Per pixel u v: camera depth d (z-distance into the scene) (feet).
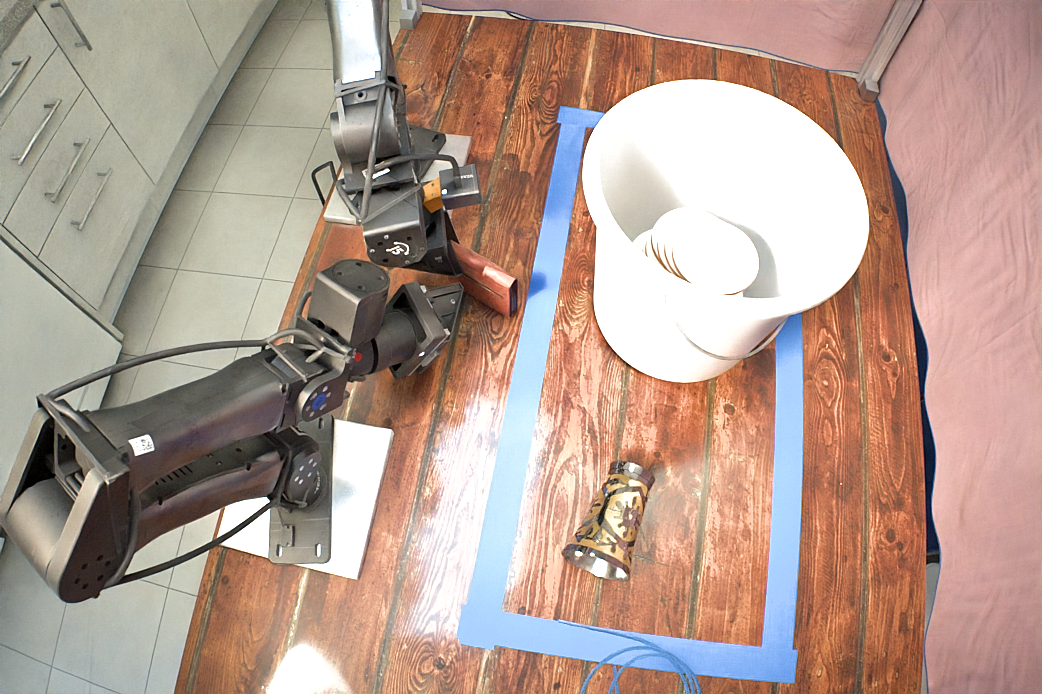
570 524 2.410
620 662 2.193
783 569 2.317
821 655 2.173
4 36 3.336
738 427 2.560
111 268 5.257
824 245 2.118
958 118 2.534
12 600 4.540
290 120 6.673
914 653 2.151
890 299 2.807
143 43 5.016
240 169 6.396
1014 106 2.053
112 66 4.688
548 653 2.212
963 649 1.908
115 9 4.518
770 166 2.307
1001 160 2.121
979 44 2.286
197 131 6.571
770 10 3.235
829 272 1.910
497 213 3.001
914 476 2.452
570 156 3.146
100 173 4.815
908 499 2.412
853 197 1.948
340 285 1.886
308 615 2.266
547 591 2.307
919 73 2.878
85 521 1.172
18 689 4.224
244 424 1.658
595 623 2.255
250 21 7.130
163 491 1.536
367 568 2.343
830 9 3.084
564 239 2.937
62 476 1.303
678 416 2.583
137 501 1.337
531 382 2.650
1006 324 2.054
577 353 2.702
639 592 2.299
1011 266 2.084
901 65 3.073
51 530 1.210
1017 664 1.613
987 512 2.019
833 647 2.183
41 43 3.816
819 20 3.174
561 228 2.962
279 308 5.689
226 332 5.595
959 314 2.439
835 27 3.175
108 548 1.286
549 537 2.391
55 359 4.490
